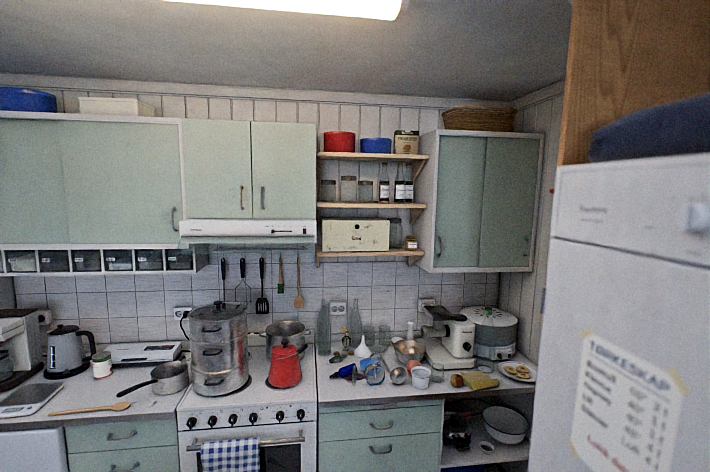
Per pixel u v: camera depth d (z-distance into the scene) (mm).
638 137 682
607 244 719
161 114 1832
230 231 1538
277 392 1588
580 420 791
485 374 1747
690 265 569
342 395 1573
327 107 1943
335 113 1954
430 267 1821
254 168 1610
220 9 1047
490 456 1790
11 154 1506
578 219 796
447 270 1837
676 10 859
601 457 735
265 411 1518
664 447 605
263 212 1644
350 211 2045
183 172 1588
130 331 1959
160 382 1540
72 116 1494
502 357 1899
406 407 1630
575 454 805
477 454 1802
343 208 2036
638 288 652
